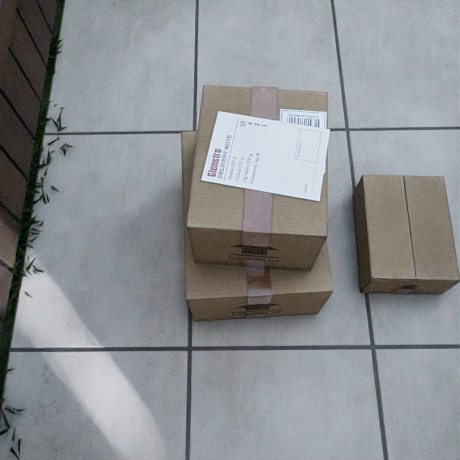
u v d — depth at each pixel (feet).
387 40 5.051
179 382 3.806
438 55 4.965
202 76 4.916
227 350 3.899
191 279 3.377
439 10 5.190
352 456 3.590
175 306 4.035
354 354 3.864
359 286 4.055
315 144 2.999
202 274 3.389
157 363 3.864
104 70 4.971
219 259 3.307
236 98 3.148
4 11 3.711
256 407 3.730
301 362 3.849
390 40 5.050
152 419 3.708
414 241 3.799
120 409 3.740
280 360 3.858
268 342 3.911
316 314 3.988
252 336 3.931
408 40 5.045
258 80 4.885
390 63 4.938
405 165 4.495
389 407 3.710
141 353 3.895
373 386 3.771
